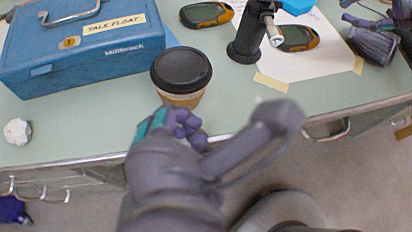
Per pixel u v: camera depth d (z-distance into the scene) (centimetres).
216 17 42.0
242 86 38.6
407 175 111.8
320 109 38.1
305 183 107.2
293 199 78.7
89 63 31.4
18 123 29.0
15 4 44.7
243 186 104.8
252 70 40.1
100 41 29.4
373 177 110.4
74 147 31.8
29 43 28.8
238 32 36.2
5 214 69.3
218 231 7.3
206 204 9.2
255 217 75.4
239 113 36.5
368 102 39.8
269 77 39.7
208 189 10.0
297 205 77.8
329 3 51.9
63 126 33.0
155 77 26.2
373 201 104.2
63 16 31.4
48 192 65.9
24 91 31.3
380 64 44.7
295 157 112.7
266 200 79.8
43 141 31.6
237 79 39.0
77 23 30.9
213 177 10.8
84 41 29.5
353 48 45.6
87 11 29.7
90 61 31.0
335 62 43.0
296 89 39.3
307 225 74.1
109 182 65.3
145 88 36.9
